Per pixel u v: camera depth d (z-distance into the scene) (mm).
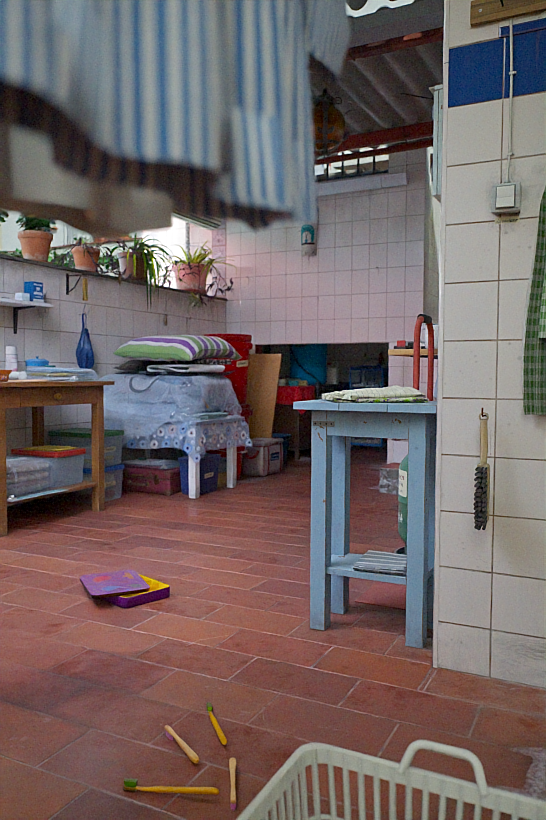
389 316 5705
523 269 1756
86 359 4638
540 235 1706
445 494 1872
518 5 1718
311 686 1785
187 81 316
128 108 309
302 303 6051
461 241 1822
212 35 325
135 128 311
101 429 4021
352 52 3395
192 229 6546
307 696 1729
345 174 5898
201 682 1805
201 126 322
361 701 1704
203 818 1253
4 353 4106
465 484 1847
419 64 3913
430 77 4108
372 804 1296
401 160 5601
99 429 4006
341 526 2308
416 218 5569
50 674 1848
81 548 3181
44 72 246
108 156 352
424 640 2052
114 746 1493
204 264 6021
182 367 4758
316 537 2167
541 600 1774
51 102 296
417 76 4004
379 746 1499
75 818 1251
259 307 6242
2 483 3382
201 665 1911
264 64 400
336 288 5902
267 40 400
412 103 4501
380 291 5730
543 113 1719
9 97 278
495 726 1586
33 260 4261
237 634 2139
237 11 388
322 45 507
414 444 2013
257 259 6229
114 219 514
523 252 1755
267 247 6179
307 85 491
